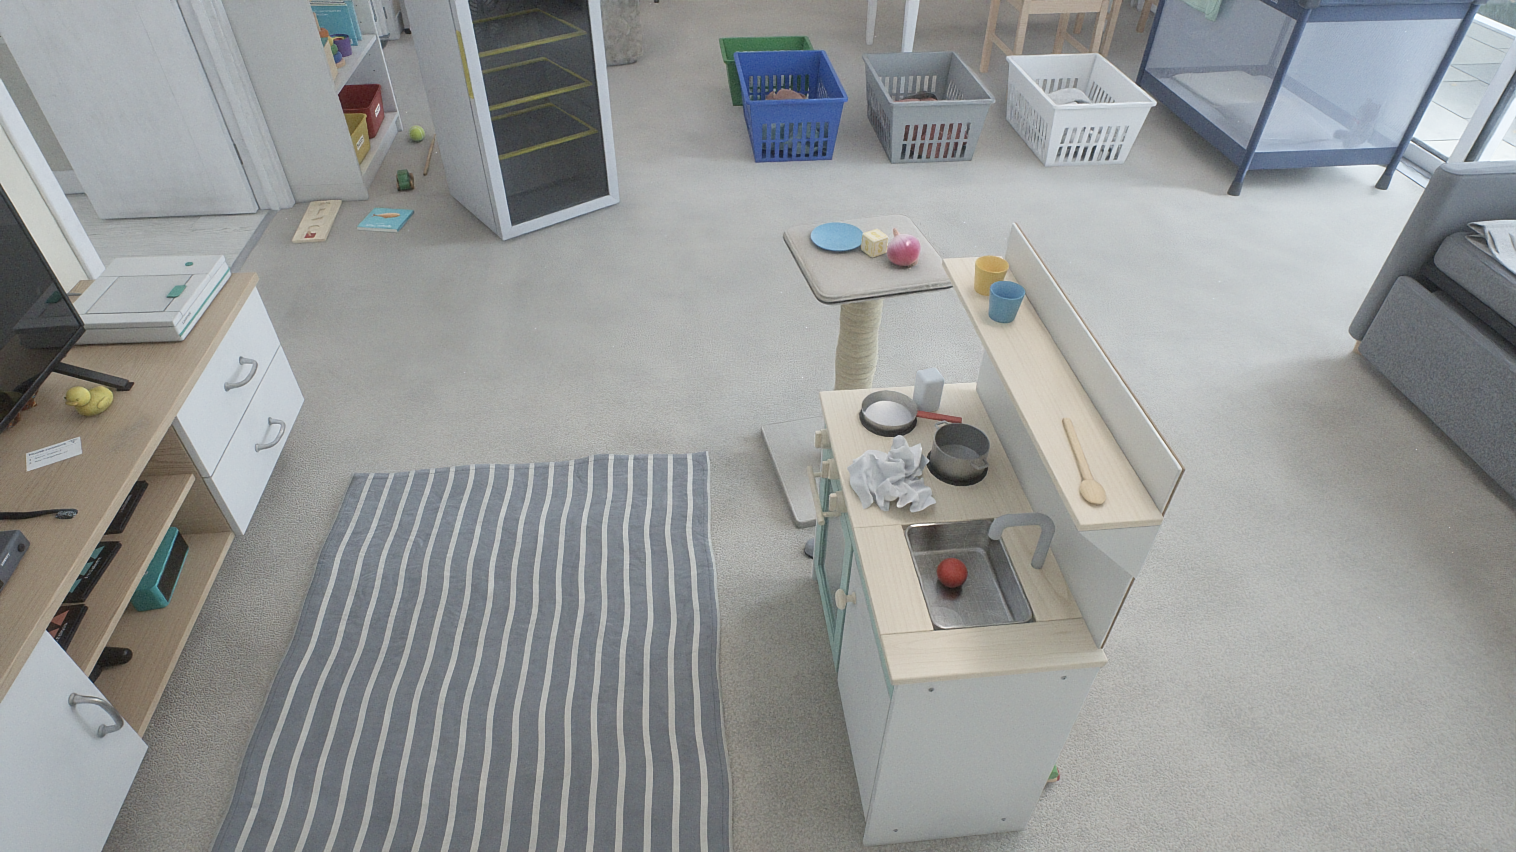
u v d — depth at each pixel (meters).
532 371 2.534
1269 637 1.859
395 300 2.809
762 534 2.066
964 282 1.399
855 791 1.596
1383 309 2.461
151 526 1.709
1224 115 3.601
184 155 3.062
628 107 4.050
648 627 1.857
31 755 1.297
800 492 2.133
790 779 1.612
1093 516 1.015
